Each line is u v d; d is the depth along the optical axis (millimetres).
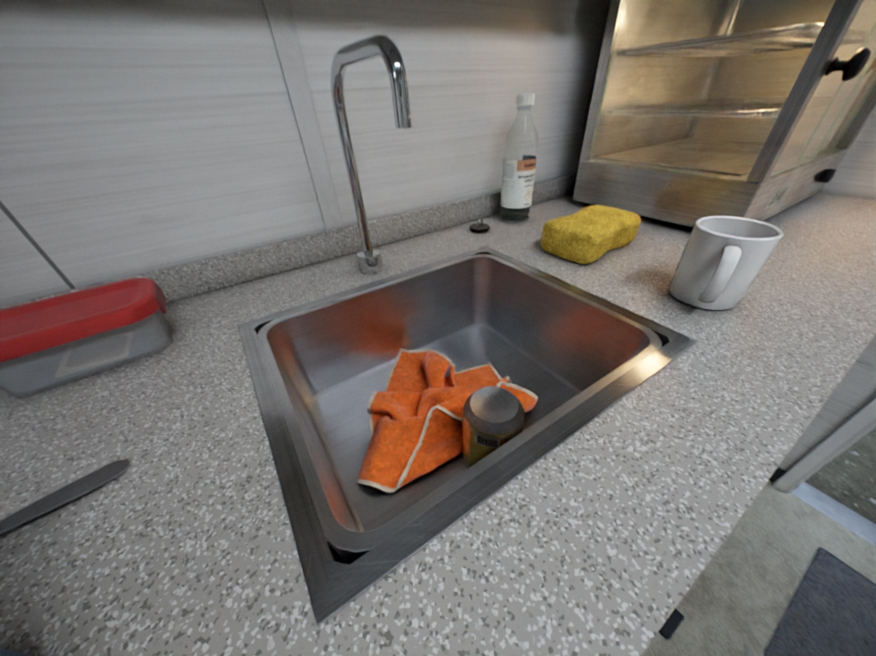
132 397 326
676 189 594
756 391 296
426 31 501
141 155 398
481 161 672
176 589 194
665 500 222
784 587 878
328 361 496
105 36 341
